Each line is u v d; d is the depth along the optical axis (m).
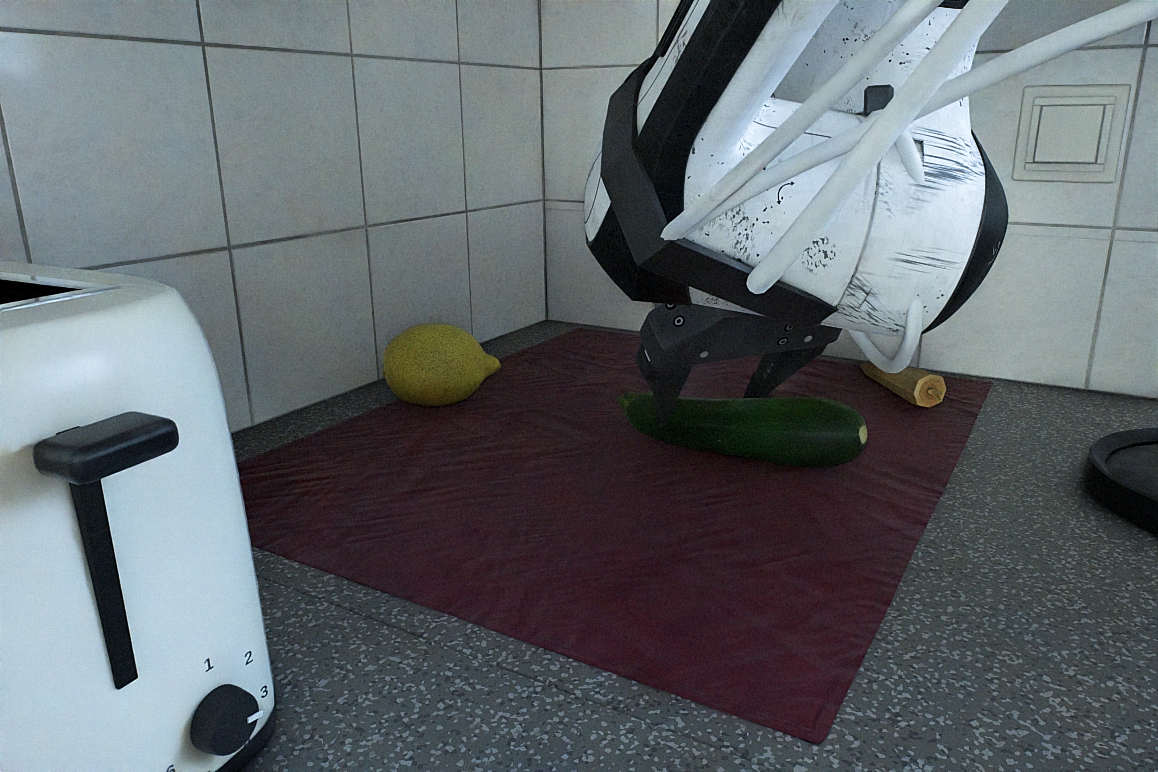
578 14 0.966
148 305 0.291
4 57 0.526
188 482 0.298
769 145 0.273
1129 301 0.770
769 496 0.587
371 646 0.425
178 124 0.630
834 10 0.389
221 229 0.674
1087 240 0.774
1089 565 0.496
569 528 0.543
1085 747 0.354
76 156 0.571
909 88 0.194
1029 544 0.521
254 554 0.515
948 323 0.852
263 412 0.734
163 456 0.288
